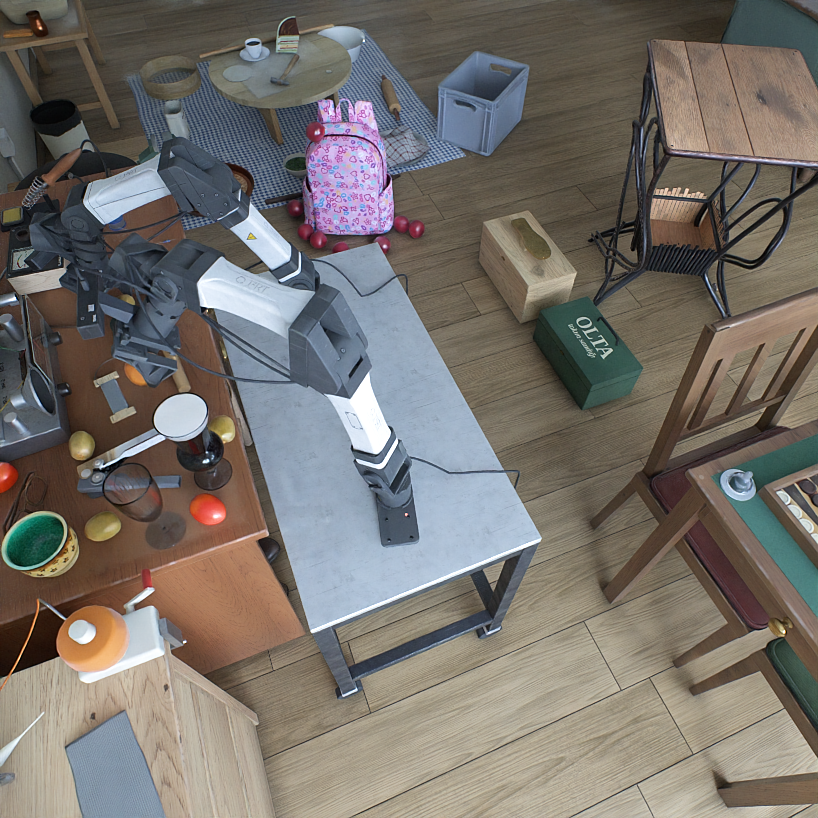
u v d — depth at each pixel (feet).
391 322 4.585
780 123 5.765
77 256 3.938
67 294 4.547
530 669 5.359
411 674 5.335
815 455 3.869
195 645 4.691
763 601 3.653
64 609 3.457
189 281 2.691
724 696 5.238
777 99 6.006
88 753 2.617
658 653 5.436
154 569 3.359
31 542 3.347
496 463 3.898
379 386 4.245
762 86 6.144
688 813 4.762
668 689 5.269
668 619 5.605
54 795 2.542
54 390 3.838
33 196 4.920
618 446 6.656
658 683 5.296
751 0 9.048
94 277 3.004
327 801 4.804
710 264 7.200
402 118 10.316
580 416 6.876
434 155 9.710
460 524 3.660
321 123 7.961
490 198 9.101
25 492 3.478
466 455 3.931
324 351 2.630
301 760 4.963
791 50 6.568
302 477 3.839
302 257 4.266
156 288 2.807
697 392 4.134
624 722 5.123
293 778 4.892
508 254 7.443
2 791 2.550
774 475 3.788
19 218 4.961
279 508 3.718
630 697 5.232
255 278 2.716
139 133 10.061
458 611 5.645
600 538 6.056
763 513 3.642
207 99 10.651
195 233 8.645
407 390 4.225
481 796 4.824
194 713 3.336
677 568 5.879
